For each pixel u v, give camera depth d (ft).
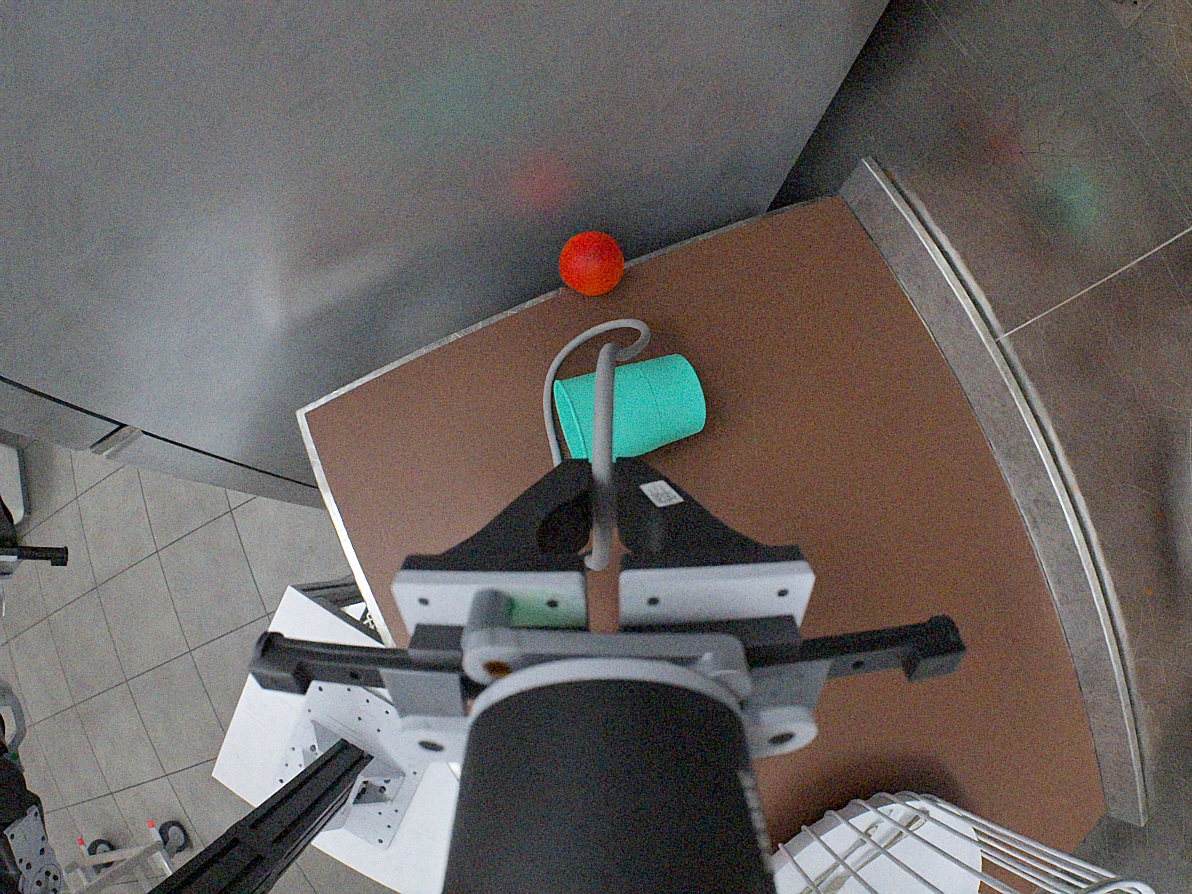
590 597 1.290
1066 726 1.310
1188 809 0.874
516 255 1.482
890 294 1.595
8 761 0.577
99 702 3.170
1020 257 1.173
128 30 0.374
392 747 2.172
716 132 1.317
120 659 3.318
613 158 1.248
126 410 1.051
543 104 0.959
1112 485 1.126
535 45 0.799
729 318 1.503
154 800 3.037
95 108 0.430
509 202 1.230
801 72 1.172
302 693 0.336
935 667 0.336
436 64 0.742
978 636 1.359
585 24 0.795
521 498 0.498
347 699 2.201
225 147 0.651
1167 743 0.999
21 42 0.269
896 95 1.278
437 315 1.574
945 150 1.232
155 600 3.508
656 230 1.739
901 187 1.467
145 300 0.813
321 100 0.686
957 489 1.461
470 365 1.394
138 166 0.565
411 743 0.298
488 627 0.309
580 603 0.348
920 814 0.967
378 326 1.450
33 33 0.274
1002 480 1.488
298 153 0.759
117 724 3.156
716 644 0.300
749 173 1.621
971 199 1.239
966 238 1.327
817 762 1.236
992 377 1.403
